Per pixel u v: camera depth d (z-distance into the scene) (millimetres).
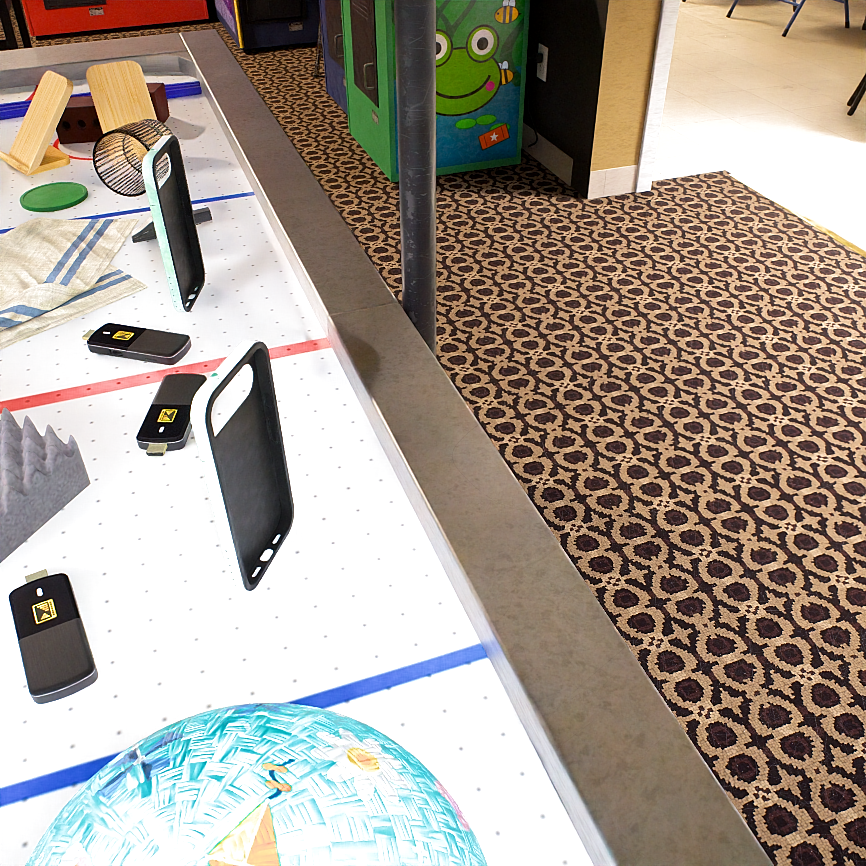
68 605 533
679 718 1336
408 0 627
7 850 424
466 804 444
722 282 2444
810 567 1583
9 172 1134
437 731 478
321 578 568
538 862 420
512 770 459
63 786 452
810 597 1527
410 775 300
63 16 4612
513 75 2895
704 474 1791
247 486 545
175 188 820
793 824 1199
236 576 540
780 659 1422
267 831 253
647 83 2724
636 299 2368
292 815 259
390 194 2943
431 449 626
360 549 588
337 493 633
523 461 1827
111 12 4683
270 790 265
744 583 1554
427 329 808
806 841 1179
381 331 755
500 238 2670
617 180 2900
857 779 1251
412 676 507
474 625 531
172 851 248
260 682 504
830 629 1470
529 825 435
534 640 491
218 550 588
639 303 2351
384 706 491
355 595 556
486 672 509
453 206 2862
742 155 3228
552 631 496
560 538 1647
